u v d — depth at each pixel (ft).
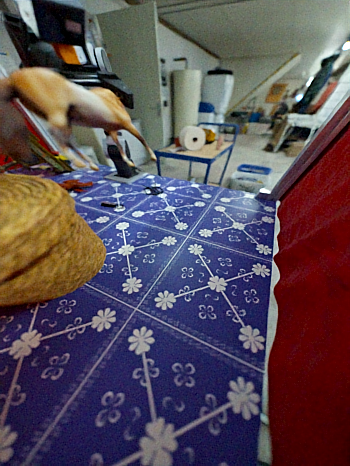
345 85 9.398
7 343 0.719
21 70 0.432
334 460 0.350
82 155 0.629
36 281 0.600
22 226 0.451
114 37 5.687
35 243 0.491
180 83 9.710
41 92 0.452
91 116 0.602
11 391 0.602
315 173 1.195
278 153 12.378
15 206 0.544
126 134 7.381
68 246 0.676
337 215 0.740
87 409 0.572
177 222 1.457
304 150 1.289
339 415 0.371
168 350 0.711
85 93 0.554
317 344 0.528
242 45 10.925
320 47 10.909
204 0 6.044
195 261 1.108
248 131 21.299
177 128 12.195
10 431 0.531
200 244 1.240
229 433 0.537
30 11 0.556
